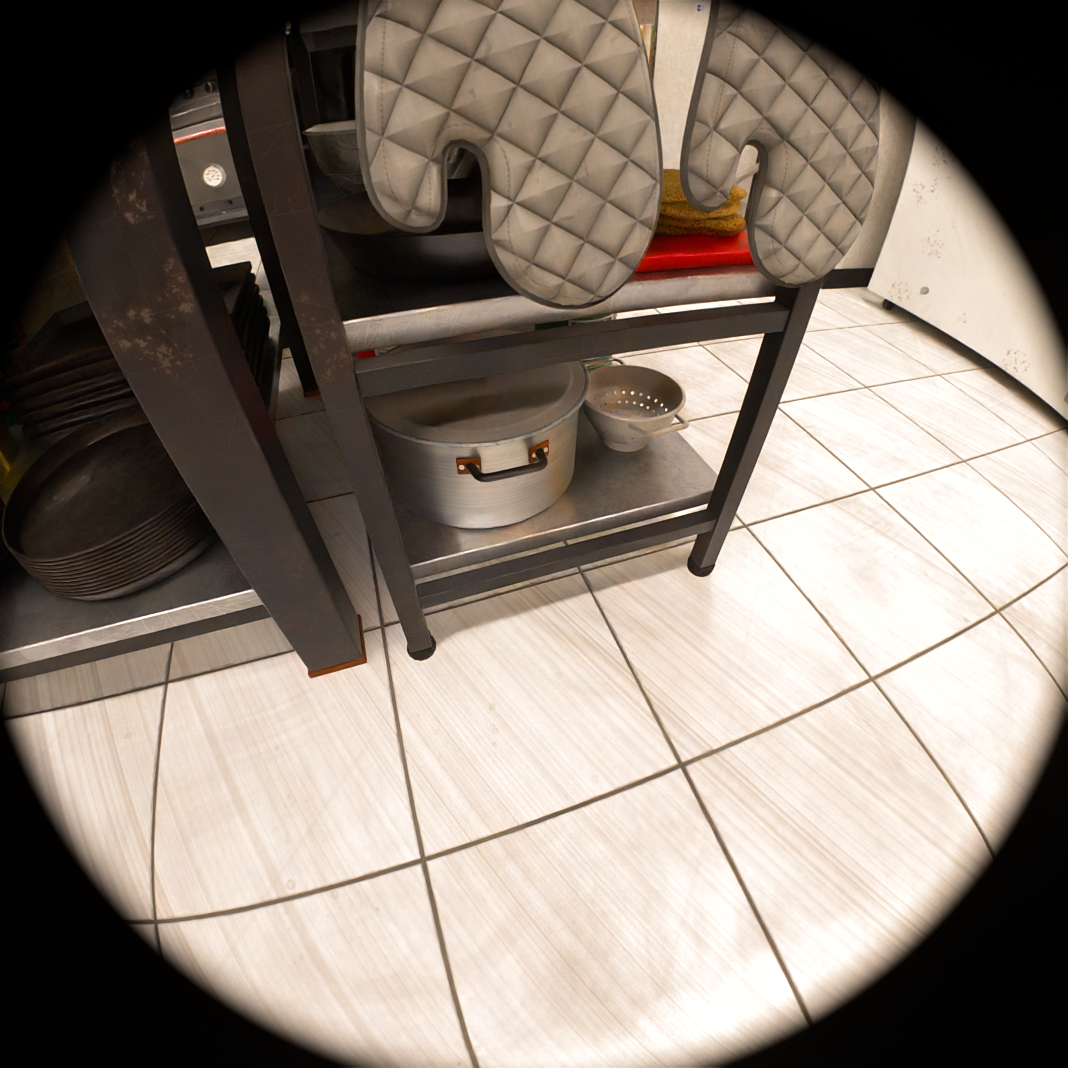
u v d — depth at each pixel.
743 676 0.705
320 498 0.972
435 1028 0.425
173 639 0.587
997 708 0.648
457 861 0.542
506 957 0.475
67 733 0.619
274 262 0.999
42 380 0.686
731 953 0.471
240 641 0.742
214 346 0.363
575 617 0.777
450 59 0.220
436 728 0.654
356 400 0.416
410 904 0.509
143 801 0.567
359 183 0.657
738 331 0.503
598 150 0.274
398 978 0.457
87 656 0.554
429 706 0.675
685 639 0.749
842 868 0.523
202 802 0.574
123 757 0.605
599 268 0.329
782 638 0.749
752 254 0.373
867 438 1.123
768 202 0.337
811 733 0.643
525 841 0.558
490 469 0.598
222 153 2.040
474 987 0.454
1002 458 1.085
